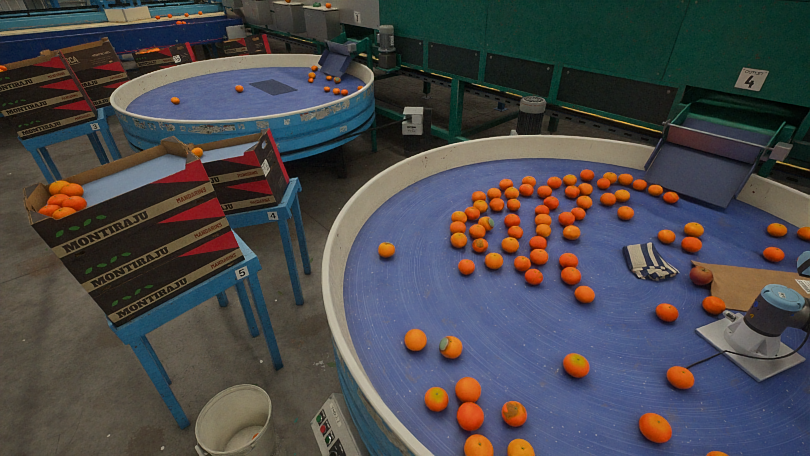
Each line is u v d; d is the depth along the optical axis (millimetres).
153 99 3372
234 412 1769
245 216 2104
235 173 1977
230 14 5813
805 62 1717
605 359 1183
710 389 1099
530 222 1785
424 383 1123
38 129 2998
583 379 1128
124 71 3498
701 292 1410
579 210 1770
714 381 1119
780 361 1156
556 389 1103
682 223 1767
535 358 1188
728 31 1865
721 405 1060
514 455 918
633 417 1035
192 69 3973
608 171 2190
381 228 1758
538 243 1577
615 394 1089
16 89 2828
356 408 1137
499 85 2925
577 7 2319
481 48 2916
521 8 2575
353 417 1236
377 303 1381
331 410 1370
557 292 1417
